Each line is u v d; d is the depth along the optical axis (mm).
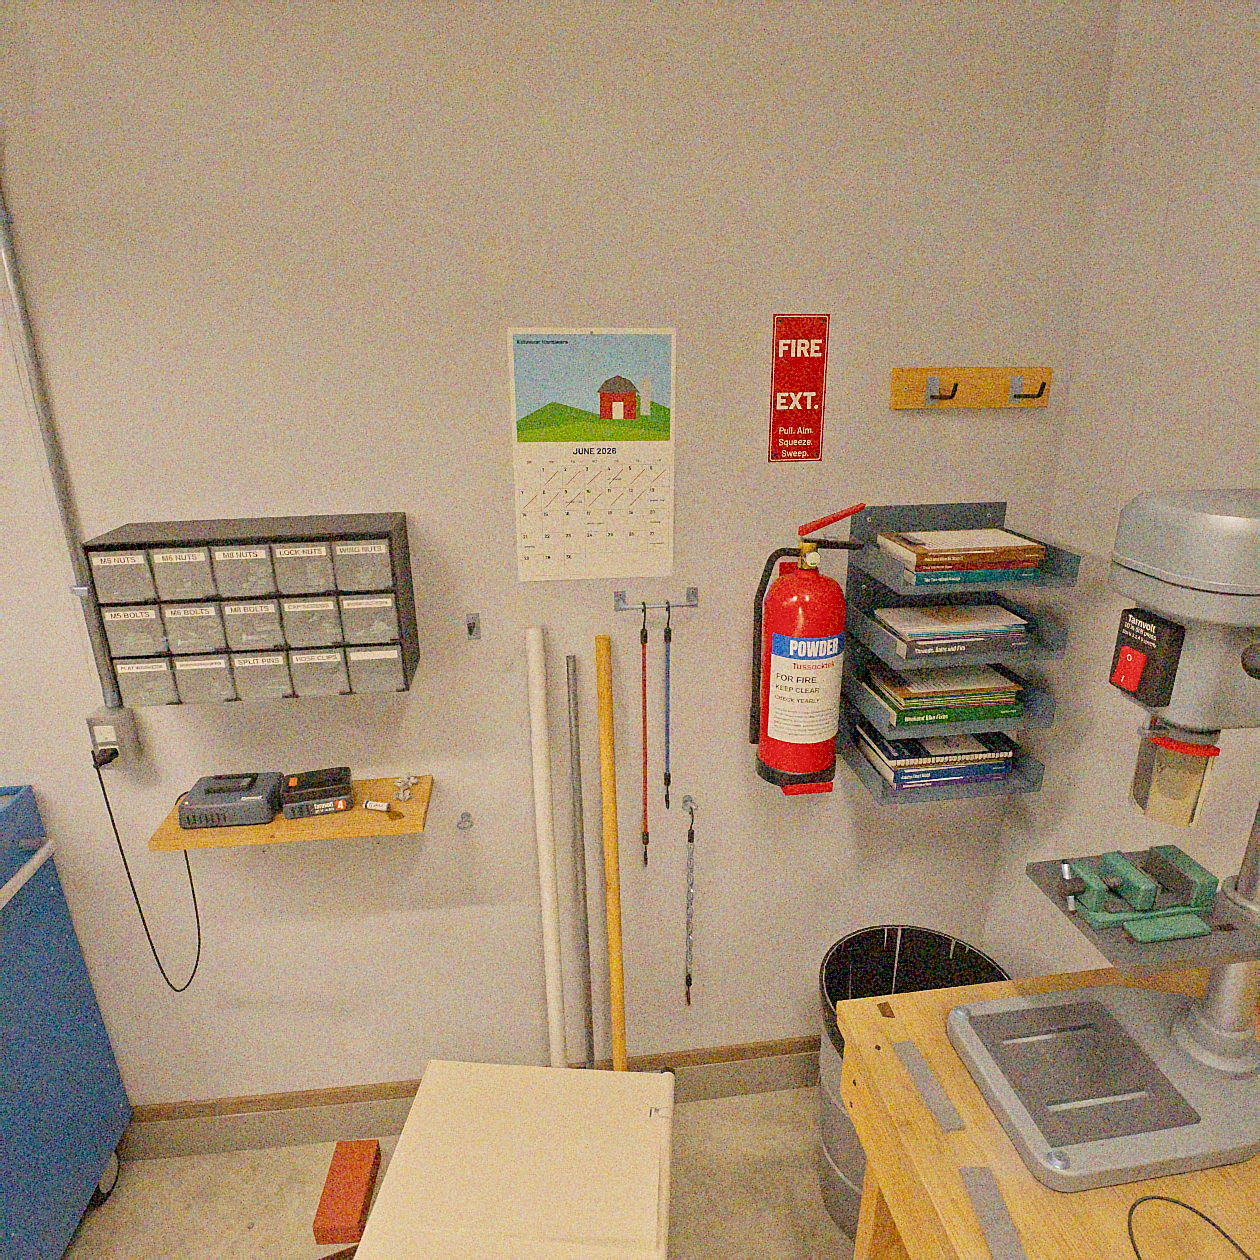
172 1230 1624
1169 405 1244
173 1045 1698
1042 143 1335
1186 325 1200
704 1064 1885
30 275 1213
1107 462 1389
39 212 1187
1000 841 1793
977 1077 900
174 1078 1726
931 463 1493
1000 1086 870
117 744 1416
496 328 1324
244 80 1168
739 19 1222
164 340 1267
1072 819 1538
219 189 1209
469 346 1328
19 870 1324
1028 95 1308
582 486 1423
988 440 1492
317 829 1386
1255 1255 717
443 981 1731
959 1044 939
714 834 1694
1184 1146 794
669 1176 1218
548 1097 1350
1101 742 1446
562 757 1593
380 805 1432
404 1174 1219
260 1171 1751
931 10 1250
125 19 1124
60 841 1518
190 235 1224
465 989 1745
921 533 1469
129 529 1295
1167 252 1226
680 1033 1861
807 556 1386
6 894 1270
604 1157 1230
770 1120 1865
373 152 1220
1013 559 1359
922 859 1786
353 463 1365
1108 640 1414
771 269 1347
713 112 1261
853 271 1365
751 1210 1663
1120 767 1399
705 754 1631
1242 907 824
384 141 1217
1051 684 1581
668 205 1297
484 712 1541
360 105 1198
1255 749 1122
